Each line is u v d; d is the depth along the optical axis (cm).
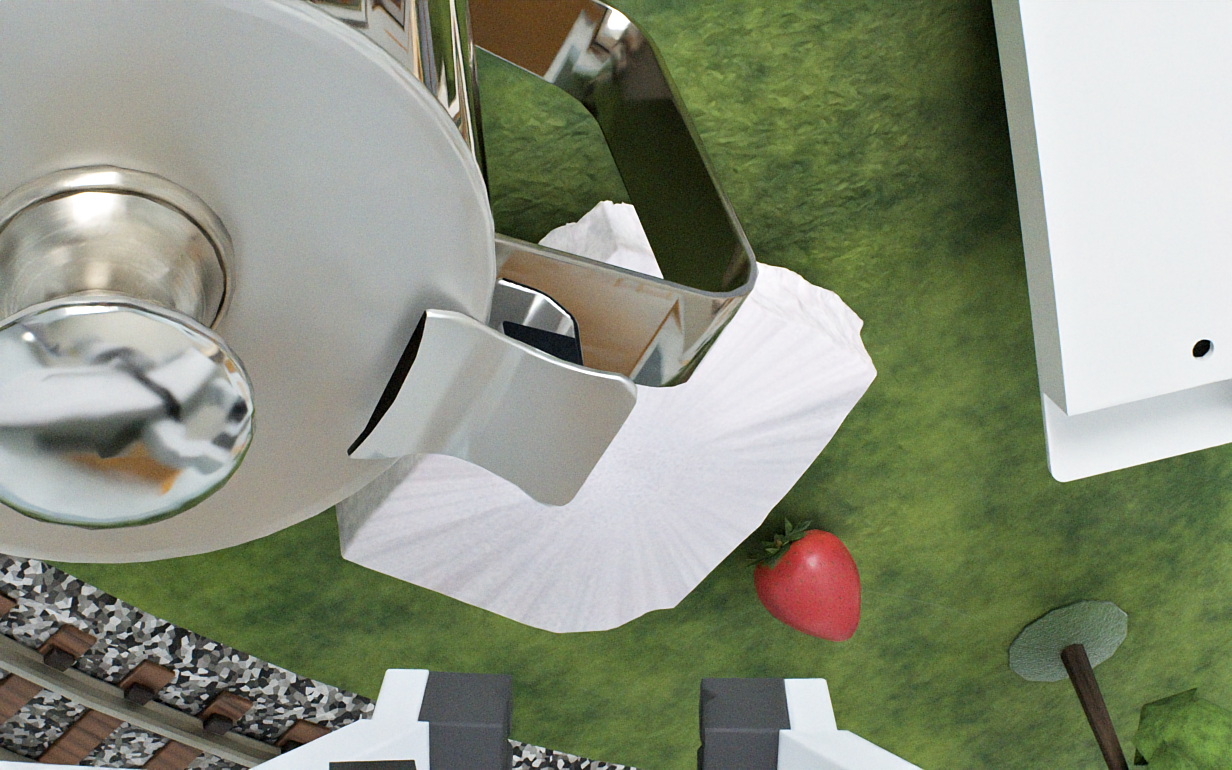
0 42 19.2
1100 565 49.7
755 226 39.7
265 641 46.1
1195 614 52.0
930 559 48.2
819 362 37.5
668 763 52.4
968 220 40.5
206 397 20.0
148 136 20.8
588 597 41.2
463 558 39.6
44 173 21.0
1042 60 33.4
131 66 19.8
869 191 39.5
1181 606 51.6
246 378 20.3
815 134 38.3
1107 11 33.2
